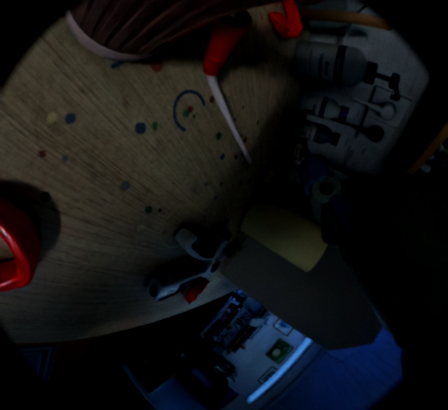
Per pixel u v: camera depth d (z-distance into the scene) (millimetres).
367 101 221
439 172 165
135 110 78
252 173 250
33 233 52
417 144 172
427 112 124
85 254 92
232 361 2136
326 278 313
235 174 209
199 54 84
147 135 93
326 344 247
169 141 108
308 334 273
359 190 53
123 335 1231
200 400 1910
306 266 253
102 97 59
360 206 55
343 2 86
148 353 1147
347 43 151
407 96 141
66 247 77
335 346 236
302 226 262
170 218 151
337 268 312
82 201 77
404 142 213
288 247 266
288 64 170
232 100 134
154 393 1609
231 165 190
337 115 235
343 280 295
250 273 380
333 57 134
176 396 1761
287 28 109
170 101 91
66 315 89
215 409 1909
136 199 110
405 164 216
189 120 112
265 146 240
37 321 63
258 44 113
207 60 59
